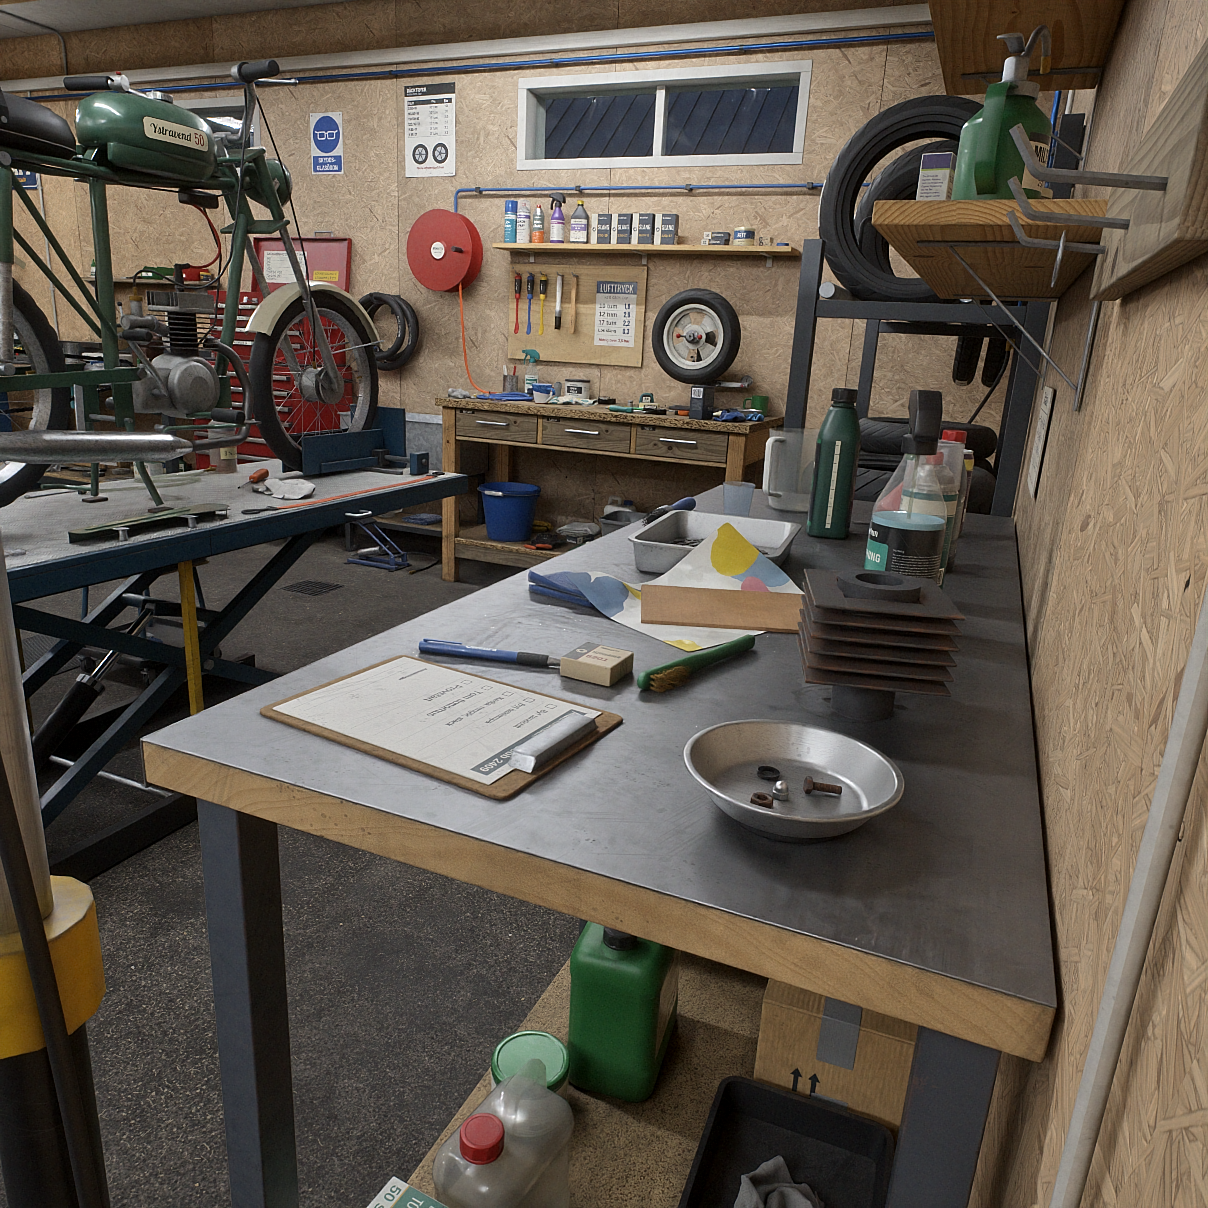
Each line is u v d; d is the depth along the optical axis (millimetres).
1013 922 483
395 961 1723
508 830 546
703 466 4352
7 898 295
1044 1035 428
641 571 1177
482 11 4241
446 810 565
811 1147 1131
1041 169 409
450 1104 1410
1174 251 382
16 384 1806
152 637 3056
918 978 446
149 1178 1262
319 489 2560
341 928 1809
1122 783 384
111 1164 1280
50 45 5309
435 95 4433
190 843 2074
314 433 2807
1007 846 559
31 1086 311
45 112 1785
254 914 682
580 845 534
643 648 885
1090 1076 302
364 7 4470
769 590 1111
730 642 870
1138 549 439
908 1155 496
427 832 552
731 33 3802
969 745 703
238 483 2585
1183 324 423
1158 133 450
